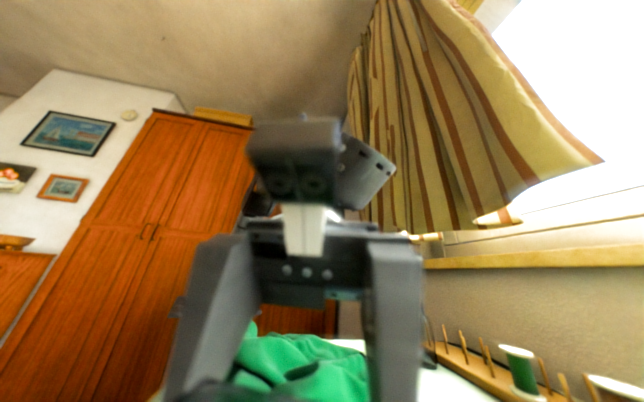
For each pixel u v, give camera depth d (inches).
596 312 8.31
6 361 29.08
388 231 16.24
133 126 55.51
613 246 7.58
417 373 2.40
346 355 10.30
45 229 40.67
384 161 5.80
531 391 6.91
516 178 7.59
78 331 32.51
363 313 4.28
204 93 63.10
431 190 14.50
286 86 58.39
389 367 2.47
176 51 50.62
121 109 56.95
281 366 7.64
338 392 5.66
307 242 4.12
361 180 6.09
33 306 32.39
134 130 55.06
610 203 9.27
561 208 11.04
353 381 6.23
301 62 51.06
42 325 31.77
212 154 52.79
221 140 55.30
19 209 41.05
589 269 8.72
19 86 65.58
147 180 45.98
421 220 15.00
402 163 17.41
